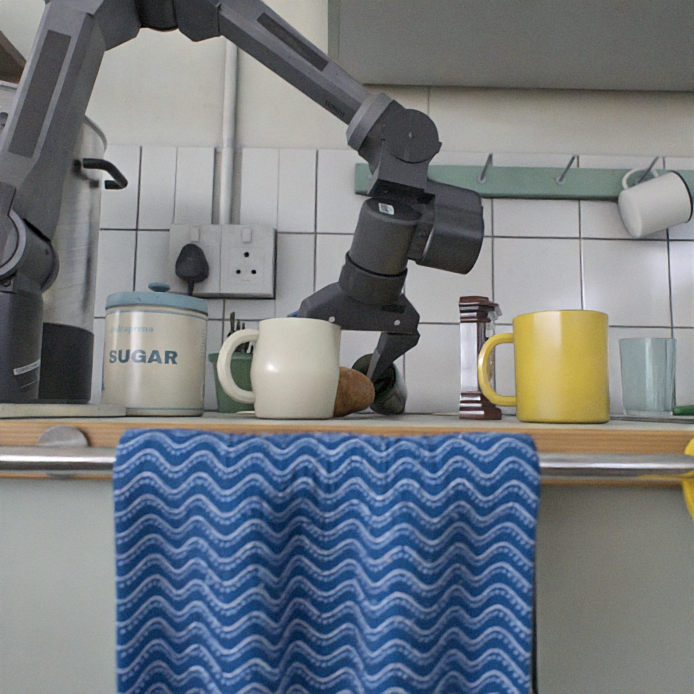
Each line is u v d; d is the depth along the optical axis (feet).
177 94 3.284
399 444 0.943
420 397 3.096
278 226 3.183
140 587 0.888
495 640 0.894
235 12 1.631
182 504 0.895
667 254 3.207
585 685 1.218
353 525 0.904
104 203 3.180
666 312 3.169
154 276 3.141
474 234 1.654
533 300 3.164
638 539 1.252
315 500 0.912
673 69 3.113
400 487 0.889
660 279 3.188
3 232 1.405
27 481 1.242
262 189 3.204
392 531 0.864
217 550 0.864
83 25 1.546
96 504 1.240
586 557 1.246
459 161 3.241
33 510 1.236
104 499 1.241
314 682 0.907
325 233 3.199
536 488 0.902
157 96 3.281
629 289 3.179
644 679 1.221
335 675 0.901
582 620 1.232
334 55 3.032
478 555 0.913
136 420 1.329
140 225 3.170
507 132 3.295
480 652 0.901
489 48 2.954
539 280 3.177
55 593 1.219
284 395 1.545
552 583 1.239
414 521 0.867
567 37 2.858
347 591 0.908
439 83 3.279
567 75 3.183
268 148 3.232
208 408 3.071
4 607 1.214
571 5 2.631
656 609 1.237
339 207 3.200
